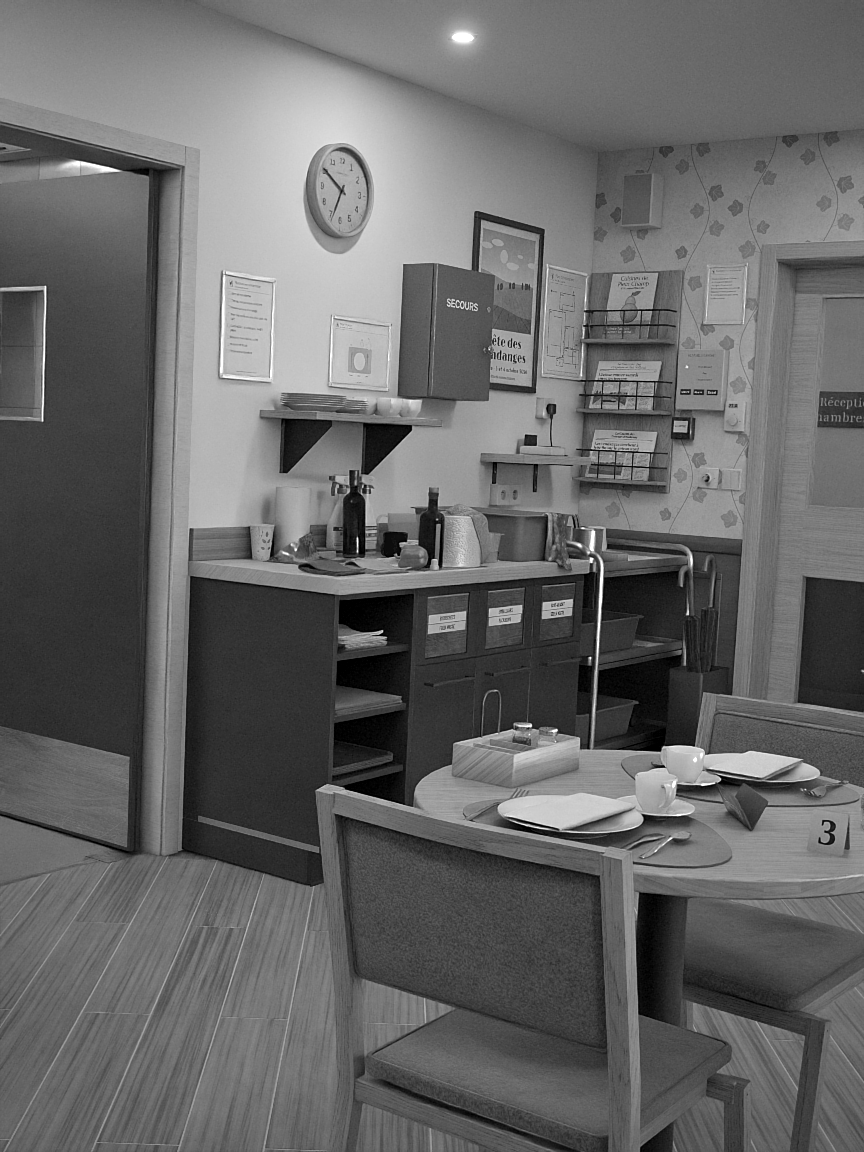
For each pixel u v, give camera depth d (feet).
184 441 14.468
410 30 14.701
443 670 15.161
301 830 14.038
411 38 14.992
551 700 16.954
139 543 14.513
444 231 17.630
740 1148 6.899
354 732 15.174
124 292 14.455
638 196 19.588
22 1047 10.111
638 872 6.340
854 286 18.797
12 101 12.498
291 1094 9.586
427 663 14.924
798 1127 7.666
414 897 6.286
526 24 14.301
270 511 15.624
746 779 7.887
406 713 14.763
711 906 9.040
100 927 12.601
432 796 7.507
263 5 14.079
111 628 14.795
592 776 8.137
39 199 15.135
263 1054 10.182
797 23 13.848
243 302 14.986
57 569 15.241
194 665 14.783
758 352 19.003
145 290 14.280
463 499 18.465
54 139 12.995
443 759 15.310
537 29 14.455
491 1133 6.296
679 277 19.600
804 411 19.267
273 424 15.536
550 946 5.920
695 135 18.939
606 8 13.659
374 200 16.529
